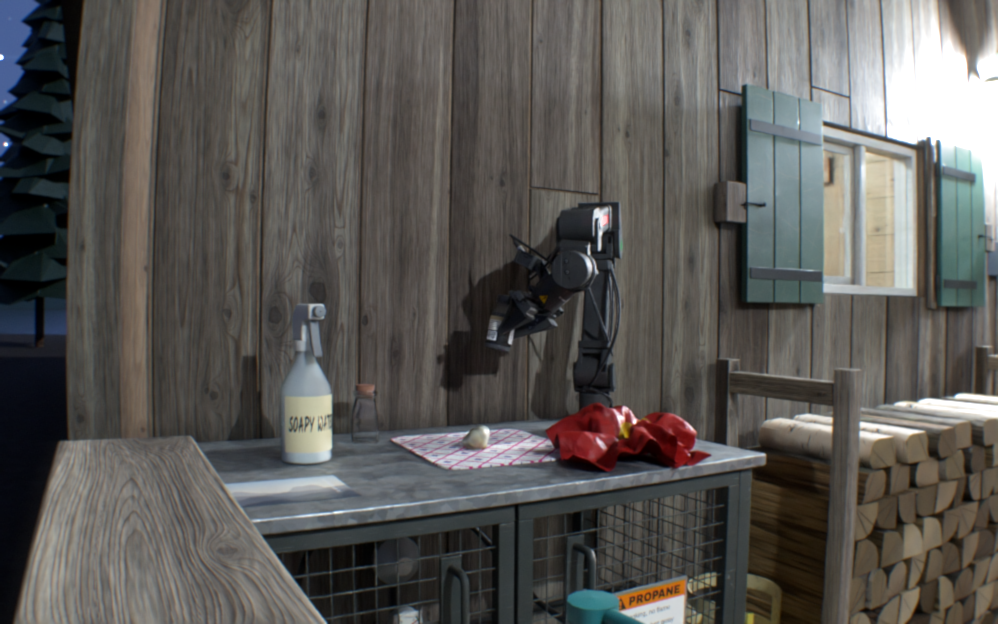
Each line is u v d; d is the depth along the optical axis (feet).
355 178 4.670
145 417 4.045
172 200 4.117
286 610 1.074
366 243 4.714
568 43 5.480
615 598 1.005
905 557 5.462
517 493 3.306
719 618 4.091
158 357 4.090
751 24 6.471
